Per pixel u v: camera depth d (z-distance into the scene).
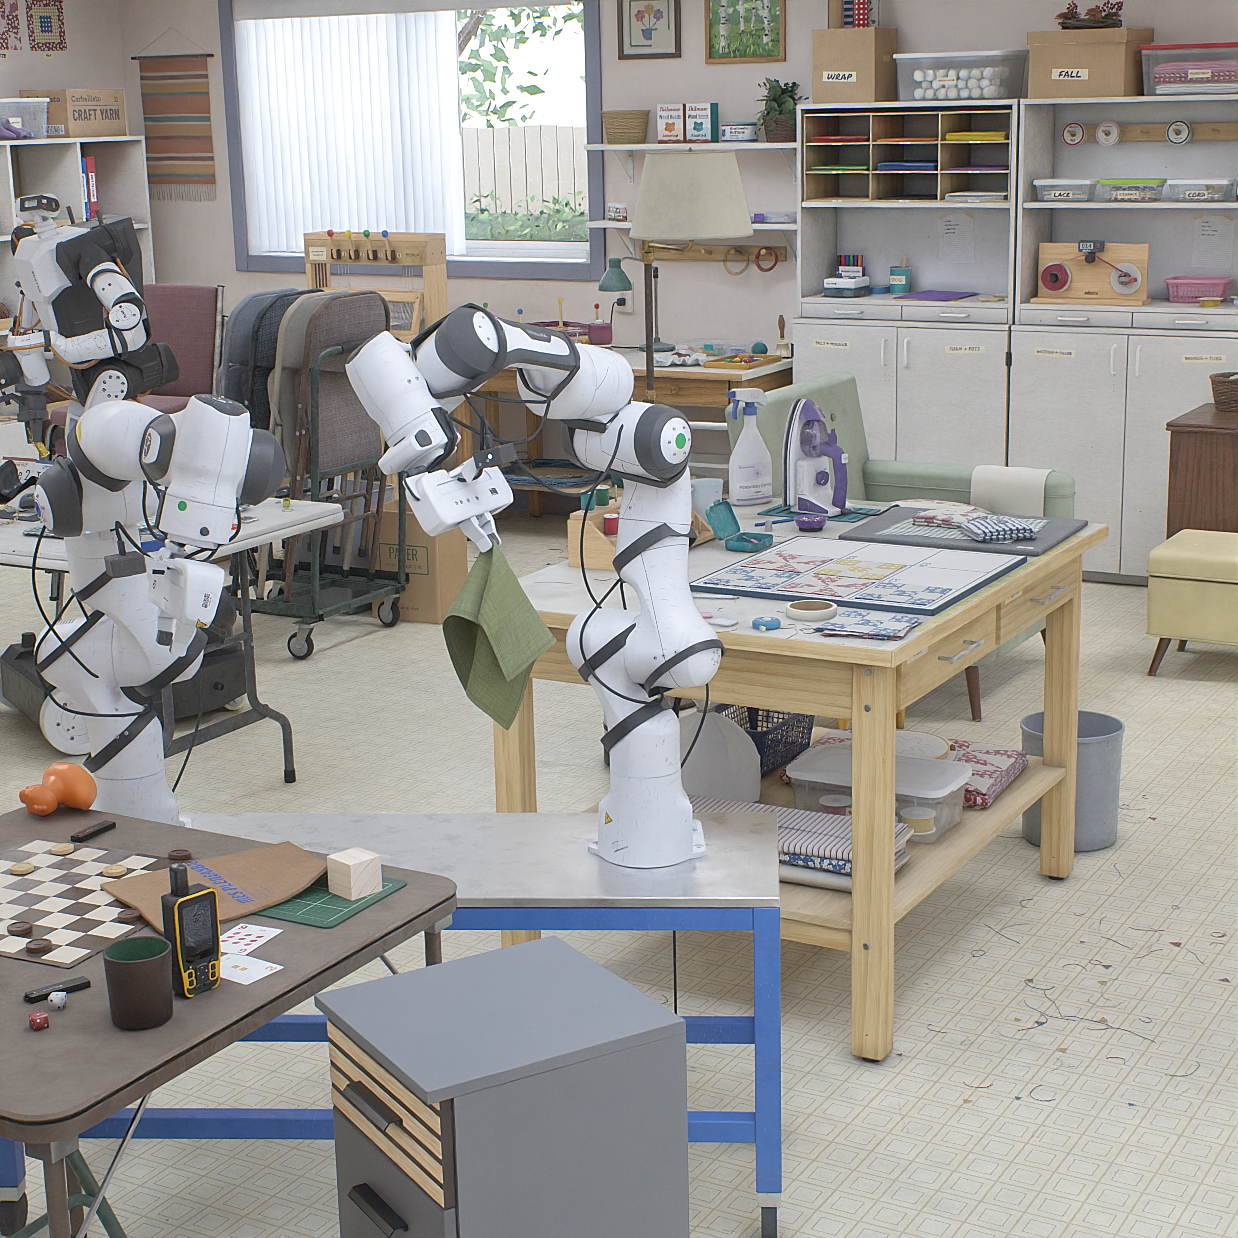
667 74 8.414
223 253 9.711
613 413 3.159
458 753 5.822
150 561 2.673
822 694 3.798
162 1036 2.393
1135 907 4.625
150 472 2.738
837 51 7.732
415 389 2.822
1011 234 7.516
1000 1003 4.157
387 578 7.239
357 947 2.639
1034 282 7.666
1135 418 7.397
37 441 5.850
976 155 7.850
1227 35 7.337
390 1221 2.373
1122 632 6.940
